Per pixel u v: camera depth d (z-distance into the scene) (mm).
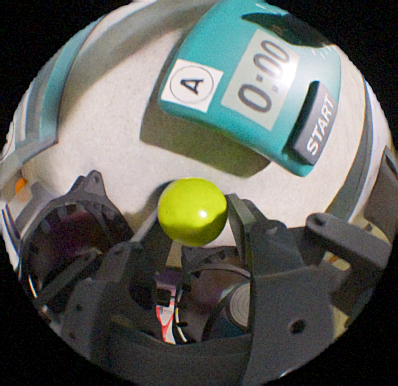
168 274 134
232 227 65
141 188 82
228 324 57
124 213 96
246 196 83
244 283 81
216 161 71
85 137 59
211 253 105
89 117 52
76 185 65
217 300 77
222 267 94
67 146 60
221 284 91
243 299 69
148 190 83
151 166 73
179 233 51
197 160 71
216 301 76
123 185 81
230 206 57
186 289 78
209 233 53
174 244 116
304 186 77
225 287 86
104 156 68
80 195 55
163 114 57
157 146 66
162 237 64
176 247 119
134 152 68
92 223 73
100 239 78
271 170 72
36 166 64
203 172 75
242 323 52
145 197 86
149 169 74
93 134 59
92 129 57
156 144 66
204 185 56
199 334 51
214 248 110
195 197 51
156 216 66
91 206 63
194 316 65
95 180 72
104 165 72
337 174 67
